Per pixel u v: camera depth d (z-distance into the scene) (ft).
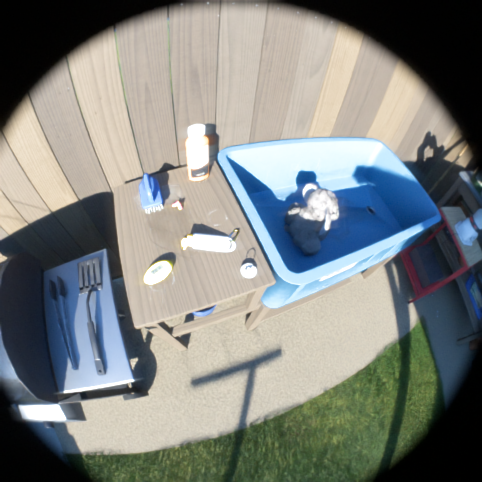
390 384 3.786
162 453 3.087
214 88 1.989
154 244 2.138
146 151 2.421
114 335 1.715
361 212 3.616
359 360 4.098
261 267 2.095
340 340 4.298
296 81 2.122
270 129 2.756
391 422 3.353
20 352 1.117
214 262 2.091
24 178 1.798
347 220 3.503
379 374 3.935
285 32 1.463
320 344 4.258
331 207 2.579
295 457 3.128
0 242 2.243
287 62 1.850
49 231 2.698
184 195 2.417
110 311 1.802
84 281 1.899
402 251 4.939
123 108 1.807
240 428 3.468
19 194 1.914
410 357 4.072
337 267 2.064
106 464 2.752
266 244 2.126
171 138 2.402
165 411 3.531
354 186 3.903
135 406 3.506
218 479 2.900
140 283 1.961
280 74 1.996
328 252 3.206
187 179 2.526
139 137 2.211
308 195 2.970
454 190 3.590
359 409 3.597
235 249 2.160
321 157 3.305
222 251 2.109
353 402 3.681
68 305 1.780
